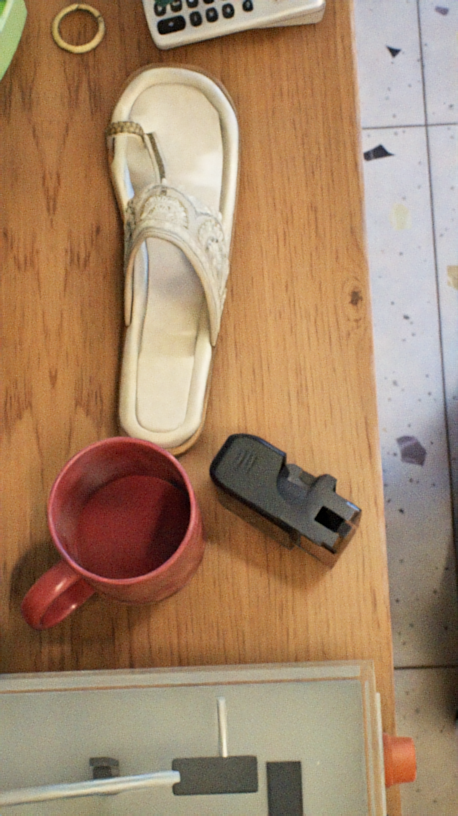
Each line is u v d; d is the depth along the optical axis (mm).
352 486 1012
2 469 1024
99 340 1041
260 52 1082
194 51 1084
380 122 1902
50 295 1049
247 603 998
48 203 1064
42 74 1085
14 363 1040
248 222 1055
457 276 1854
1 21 1046
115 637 997
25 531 1014
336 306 1039
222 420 1025
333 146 1065
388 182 1884
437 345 1837
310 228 1052
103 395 1032
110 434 1026
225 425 1024
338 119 1069
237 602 998
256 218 1055
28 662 995
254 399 1028
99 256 1054
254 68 1080
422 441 1812
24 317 1046
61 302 1048
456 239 1865
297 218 1054
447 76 1911
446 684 1749
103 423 1028
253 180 1061
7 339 1044
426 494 1798
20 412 1032
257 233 1053
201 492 1015
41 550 1011
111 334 1041
